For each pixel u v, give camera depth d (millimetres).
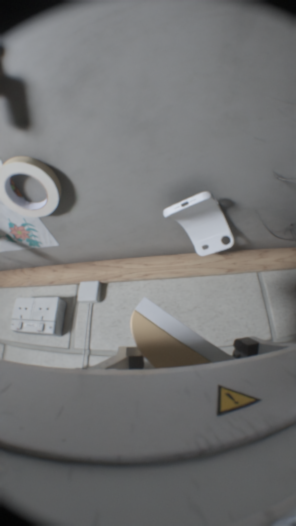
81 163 232
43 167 217
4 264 456
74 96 148
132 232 376
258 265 417
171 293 424
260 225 362
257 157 228
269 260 421
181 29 93
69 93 143
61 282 444
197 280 433
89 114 171
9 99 127
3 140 171
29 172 212
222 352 88
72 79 130
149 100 164
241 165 243
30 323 372
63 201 290
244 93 151
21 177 232
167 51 114
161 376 54
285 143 202
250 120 181
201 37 99
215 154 230
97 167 241
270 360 60
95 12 69
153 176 263
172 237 395
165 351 87
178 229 373
